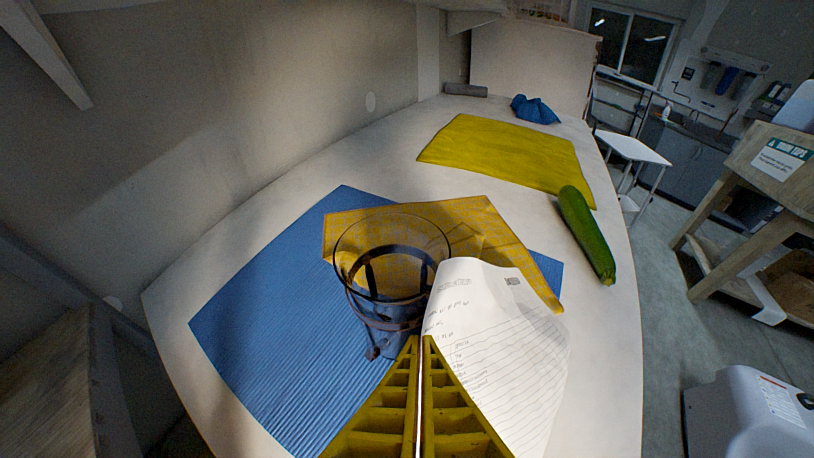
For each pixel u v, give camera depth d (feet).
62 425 0.230
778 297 1.913
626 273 0.894
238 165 1.322
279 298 0.899
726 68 3.288
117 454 0.259
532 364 0.545
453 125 2.220
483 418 0.185
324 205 1.336
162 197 0.911
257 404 0.576
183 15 0.607
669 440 1.572
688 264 3.896
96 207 0.587
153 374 0.948
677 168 5.339
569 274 0.939
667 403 1.947
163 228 0.959
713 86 3.907
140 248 0.842
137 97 0.613
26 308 0.358
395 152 1.817
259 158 1.450
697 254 3.285
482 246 1.069
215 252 1.109
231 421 0.523
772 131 1.581
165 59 0.648
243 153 1.323
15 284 0.326
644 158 2.960
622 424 0.437
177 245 1.068
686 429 1.536
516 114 2.701
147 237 0.873
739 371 1.266
